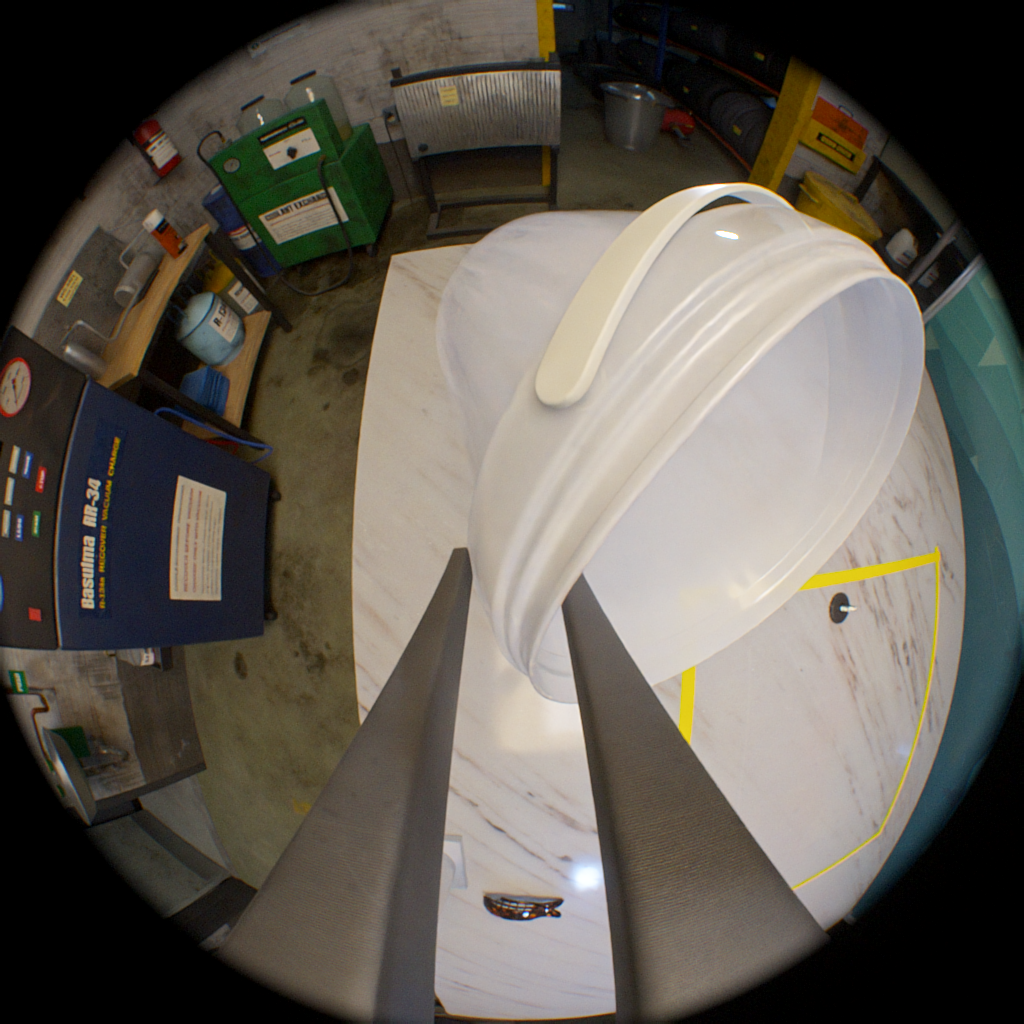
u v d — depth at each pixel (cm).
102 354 62.5
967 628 32.8
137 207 50.3
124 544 49.9
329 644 114.0
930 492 42.2
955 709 28.1
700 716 40.6
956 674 32.6
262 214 95.3
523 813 39.5
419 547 46.7
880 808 29.5
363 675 44.2
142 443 55.4
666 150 157.1
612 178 148.6
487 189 149.6
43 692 26.3
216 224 107.8
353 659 112.7
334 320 137.5
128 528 51.5
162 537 62.8
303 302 141.8
